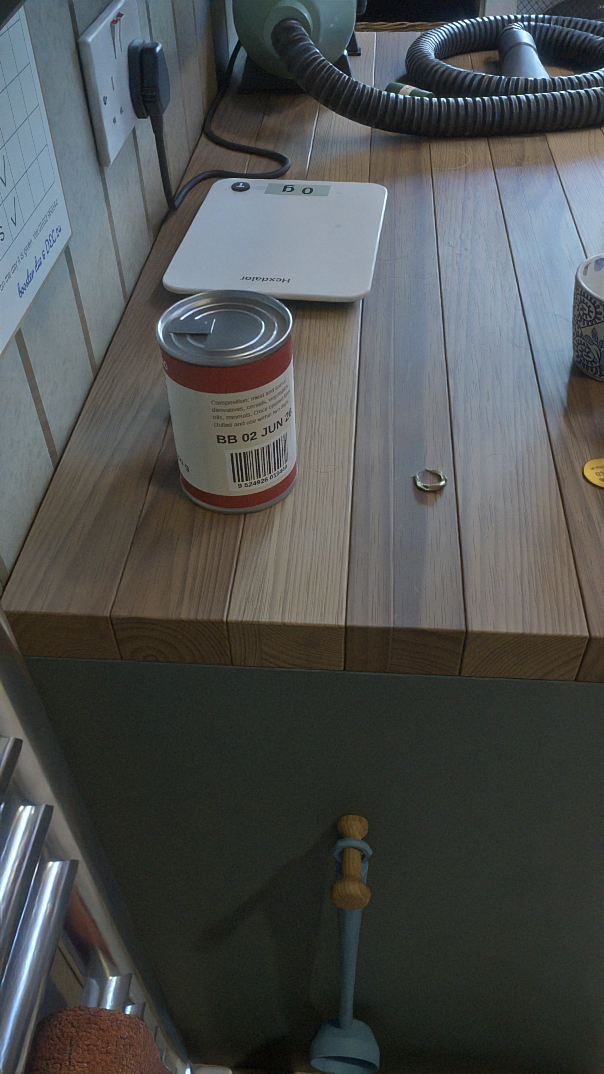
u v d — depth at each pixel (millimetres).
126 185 700
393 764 549
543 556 488
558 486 531
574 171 871
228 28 1137
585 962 762
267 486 510
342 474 543
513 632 450
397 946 767
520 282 711
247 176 868
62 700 526
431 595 469
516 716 502
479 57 1147
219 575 483
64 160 559
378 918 726
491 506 518
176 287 683
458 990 836
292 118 997
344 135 955
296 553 494
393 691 493
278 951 798
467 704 497
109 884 363
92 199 618
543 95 925
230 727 533
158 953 825
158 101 675
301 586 476
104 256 650
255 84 1056
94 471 550
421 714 508
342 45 992
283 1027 963
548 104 922
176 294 710
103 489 538
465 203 822
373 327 666
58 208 534
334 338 656
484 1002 855
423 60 1027
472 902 689
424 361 631
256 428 477
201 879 696
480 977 807
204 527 511
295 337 659
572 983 801
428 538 500
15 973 287
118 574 486
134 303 701
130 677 503
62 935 367
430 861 643
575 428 571
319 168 891
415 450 558
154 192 790
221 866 676
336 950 785
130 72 663
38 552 499
